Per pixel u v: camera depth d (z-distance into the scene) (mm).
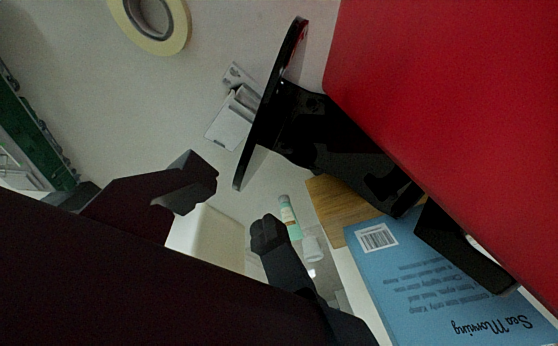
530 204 53
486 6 59
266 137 116
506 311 172
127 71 169
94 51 156
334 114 204
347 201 258
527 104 52
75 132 203
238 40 165
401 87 94
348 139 212
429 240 179
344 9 144
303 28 72
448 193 75
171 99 193
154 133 218
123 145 223
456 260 150
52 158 195
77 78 168
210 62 174
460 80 68
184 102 197
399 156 99
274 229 88
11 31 140
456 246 154
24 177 177
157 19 147
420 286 205
